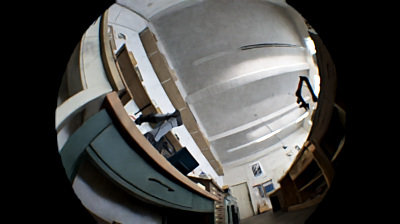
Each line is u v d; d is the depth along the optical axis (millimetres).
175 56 2524
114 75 201
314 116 327
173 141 1254
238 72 2767
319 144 260
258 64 2509
